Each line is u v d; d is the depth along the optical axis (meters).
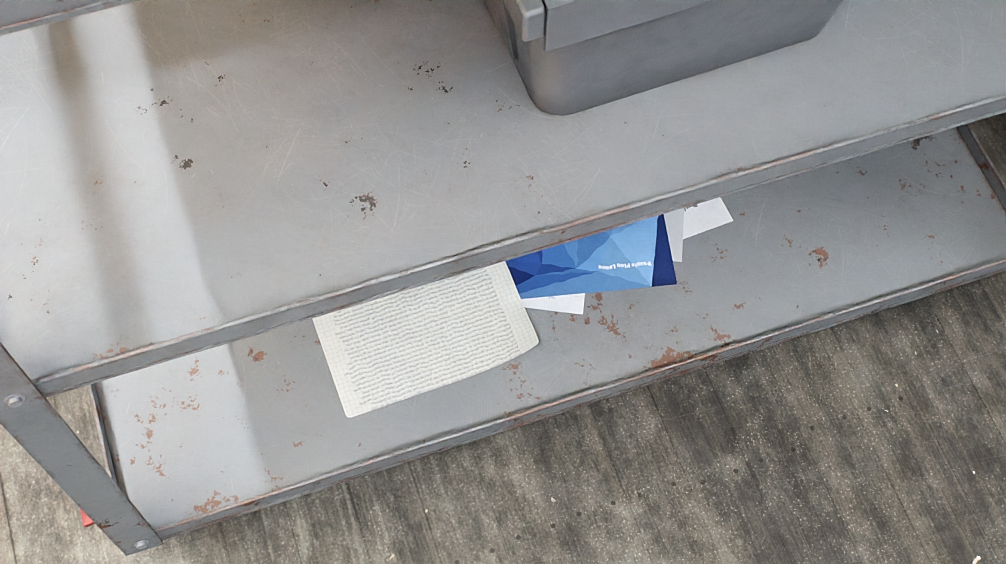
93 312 0.927
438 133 1.000
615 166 0.990
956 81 1.031
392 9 1.052
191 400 1.297
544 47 0.842
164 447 1.275
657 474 1.449
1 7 0.566
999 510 1.438
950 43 1.047
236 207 0.967
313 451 1.276
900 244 1.391
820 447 1.467
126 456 1.270
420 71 1.025
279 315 0.912
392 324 1.337
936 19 1.058
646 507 1.432
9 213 0.962
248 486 1.259
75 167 0.980
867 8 1.061
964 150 1.446
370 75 1.023
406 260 0.950
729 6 0.932
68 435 0.958
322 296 0.912
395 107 1.010
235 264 0.946
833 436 1.473
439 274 0.939
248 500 1.230
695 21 0.934
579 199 0.976
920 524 1.429
